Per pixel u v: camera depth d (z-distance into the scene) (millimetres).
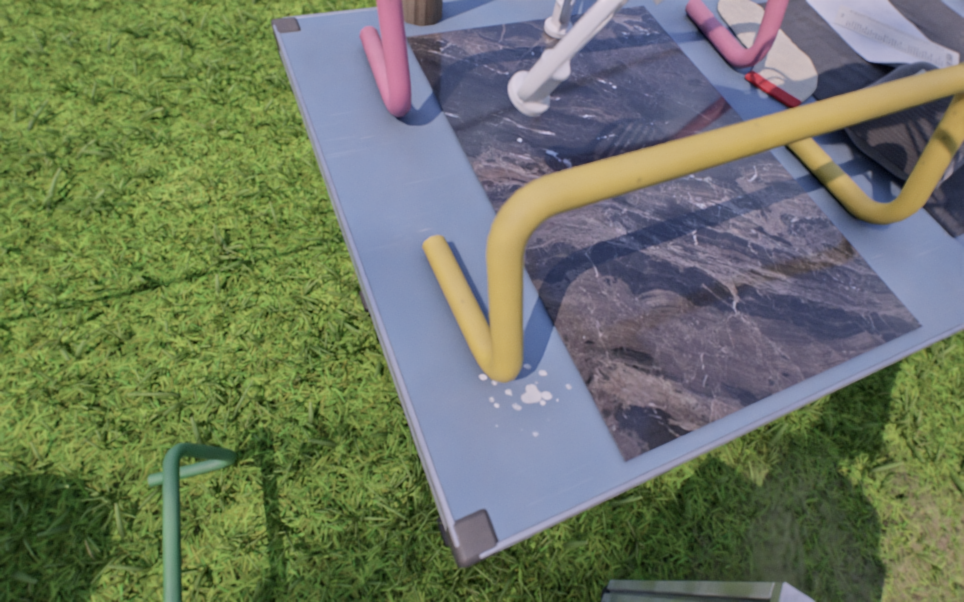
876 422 1117
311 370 1005
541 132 526
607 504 954
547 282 435
